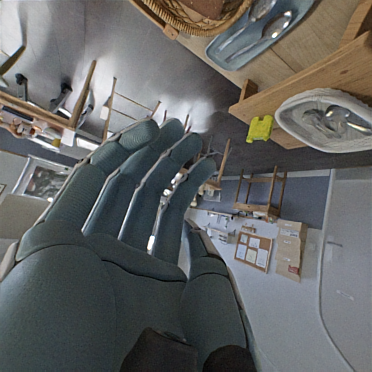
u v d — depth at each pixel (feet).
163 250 0.393
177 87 6.955
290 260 9.978
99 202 0.353
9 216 12.880
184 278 0.339
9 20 6.754
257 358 0.217
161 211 0.472
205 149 11.836
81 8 5.293
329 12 1.498
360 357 8.014
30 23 6.459
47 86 9.661
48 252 0.195
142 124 0.334
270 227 11.701
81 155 14.542
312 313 8.984
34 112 6.020
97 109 10.514
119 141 0.345
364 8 1.401
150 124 0.336
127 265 0.275
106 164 0.339
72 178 0.308
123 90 8.072
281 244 10.426
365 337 7.955
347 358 8.192
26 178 13.746
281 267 10.394
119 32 5.459
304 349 9.027
